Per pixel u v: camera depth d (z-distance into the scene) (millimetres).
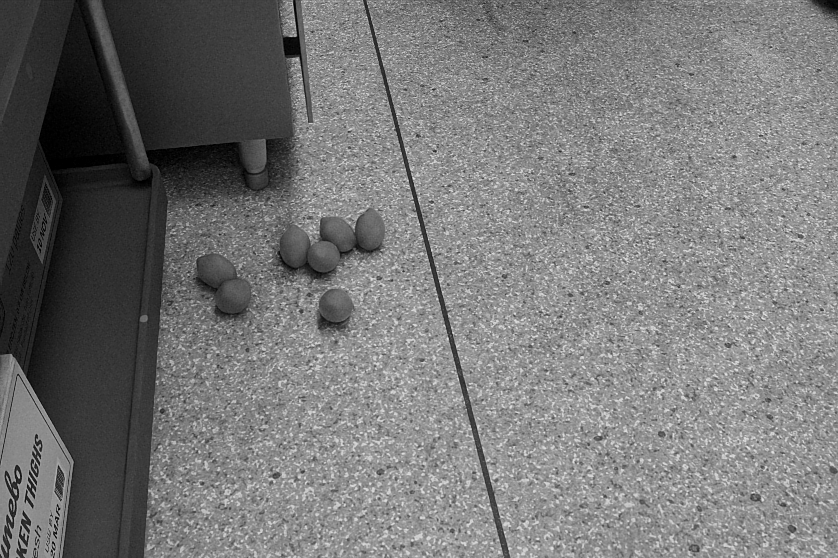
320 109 1481
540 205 1300
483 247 1231
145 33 1049
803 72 1584
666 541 904
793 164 1380
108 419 823
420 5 1757
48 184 1000
